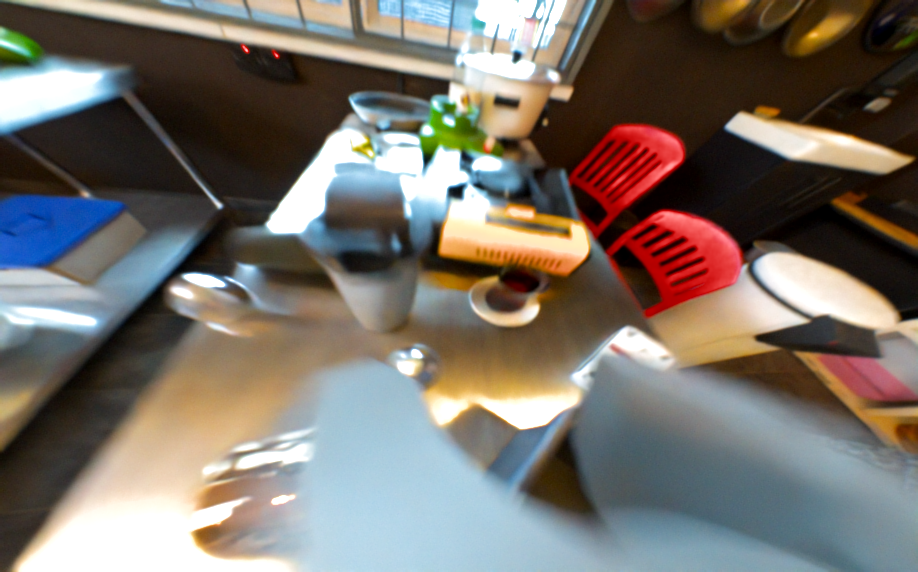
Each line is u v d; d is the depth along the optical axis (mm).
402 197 155
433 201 380
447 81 981
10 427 615
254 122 1079
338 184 151
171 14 773
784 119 1177
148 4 742
